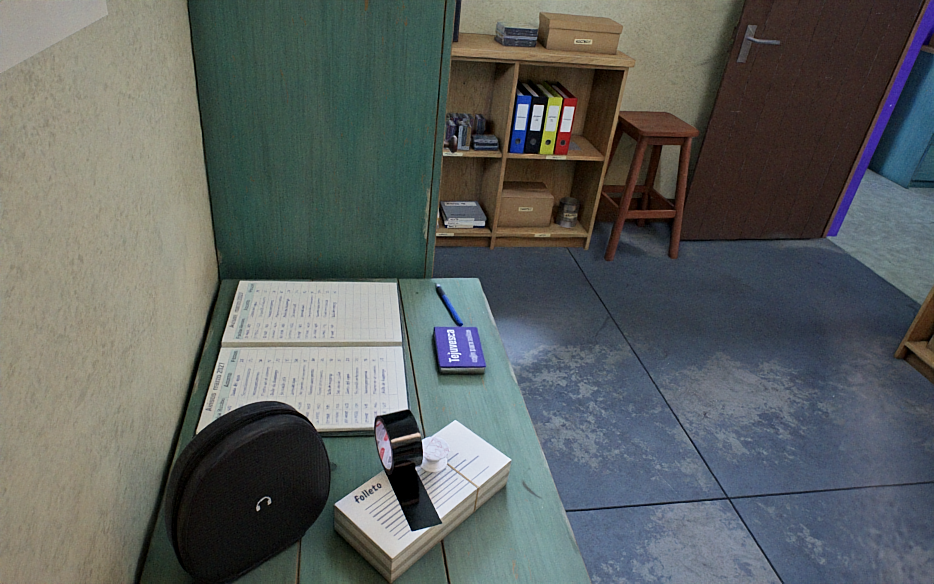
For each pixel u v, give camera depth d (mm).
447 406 975
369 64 1085
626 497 1812
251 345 1044
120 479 672
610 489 1831
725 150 3042
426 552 754
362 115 1129
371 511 744
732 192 3179
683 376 2318
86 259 583
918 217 3916
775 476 1937
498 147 2840
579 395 2172
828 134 3111
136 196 733
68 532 540
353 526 732
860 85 3002
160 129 837
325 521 779
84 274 579
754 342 2554
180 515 617
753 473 1939
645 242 3242
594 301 2704
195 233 1045
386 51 1079
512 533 790
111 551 644
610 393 2197
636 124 2825
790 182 3218
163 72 854
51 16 511
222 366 988
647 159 3261
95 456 602
